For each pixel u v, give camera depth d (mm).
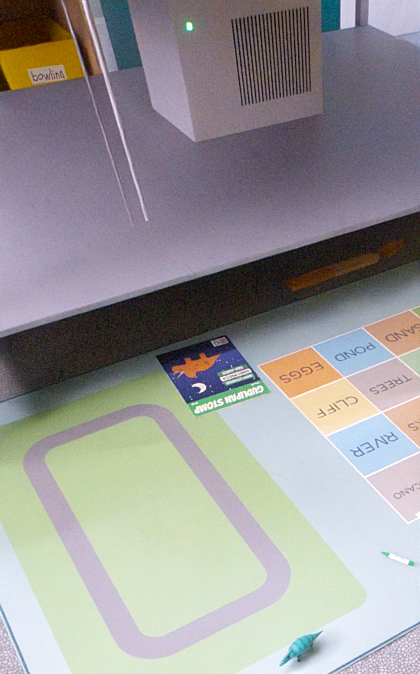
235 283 1416
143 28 1256
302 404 1170
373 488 1047
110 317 1337
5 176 1229
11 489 1042
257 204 1165
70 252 1063
